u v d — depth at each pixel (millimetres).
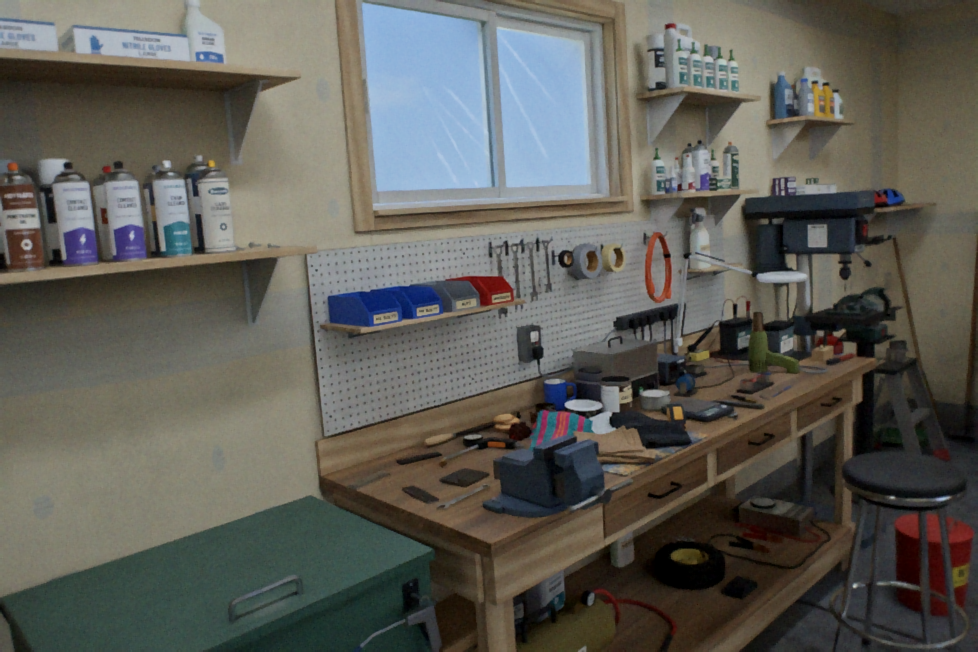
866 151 4677
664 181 3052
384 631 1480
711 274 3427
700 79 2956
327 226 2076
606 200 2854
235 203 1890
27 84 1555
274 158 1955
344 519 1808
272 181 1956
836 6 4261
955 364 4997
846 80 4408
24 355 1584
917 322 5136
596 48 2914
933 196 4947
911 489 2186
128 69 1522
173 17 1754
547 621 2200
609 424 2276
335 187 2086
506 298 2256
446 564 1757
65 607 1444
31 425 1602
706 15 3322
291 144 1986
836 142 4354
